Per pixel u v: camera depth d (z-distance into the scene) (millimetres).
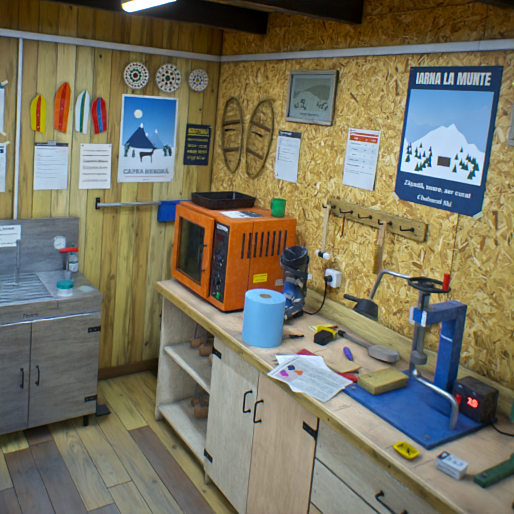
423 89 2432
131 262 3786
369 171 2697
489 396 1969
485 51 2183
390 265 2592
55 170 3416
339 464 1989
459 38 2282
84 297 3085
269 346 2489
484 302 2186
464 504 1573
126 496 2718
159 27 3629
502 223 2123
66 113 3391
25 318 2950
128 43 3536
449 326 2104
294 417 2207
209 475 2783
